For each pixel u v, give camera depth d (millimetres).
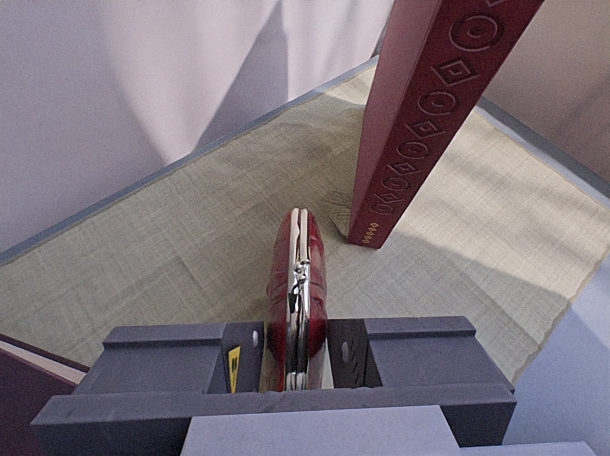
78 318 214
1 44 172
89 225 247
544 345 225
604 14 296
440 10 97
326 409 50
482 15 97
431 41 106
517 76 382
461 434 54
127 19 202
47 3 172
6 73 182
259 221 257
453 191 285
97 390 57
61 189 257
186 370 61
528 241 267
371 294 236
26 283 223
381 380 60
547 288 248
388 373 61
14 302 217
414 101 127
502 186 292
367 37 377
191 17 227
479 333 228
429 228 264
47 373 174
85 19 188
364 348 72
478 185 291
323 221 262
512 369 218
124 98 237
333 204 268
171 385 58
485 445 56
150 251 240
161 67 239
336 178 284
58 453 50
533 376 218
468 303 236
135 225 249
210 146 293
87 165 256
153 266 235
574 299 245
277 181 278
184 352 66
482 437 55
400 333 69
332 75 385
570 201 289
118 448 51
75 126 228
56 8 176
